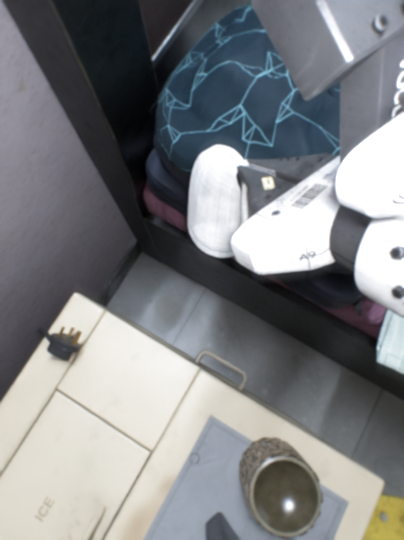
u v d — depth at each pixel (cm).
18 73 41.5
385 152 13.4
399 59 13.8
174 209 69.4
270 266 22.5
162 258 106.8
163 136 46.7
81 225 73.5
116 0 36.7
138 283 113.8
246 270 74.4
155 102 53.6
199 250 75.9
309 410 104.5
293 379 106.6
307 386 106.1
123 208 79.0
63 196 62.4
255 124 40.2
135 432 51.5
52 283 75.0
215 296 112.6
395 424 103.4
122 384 53.1
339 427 103.3
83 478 50.3
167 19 47.7
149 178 59.7
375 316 63.2
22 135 46.8
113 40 39.0
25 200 53.9
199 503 49.2
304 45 13.5
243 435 51.2
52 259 70.0
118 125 47.6
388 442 102.3
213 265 80.9
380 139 14.0
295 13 13.1
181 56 56.1
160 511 49.0
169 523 48.7
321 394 105.5
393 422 103.5
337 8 12.1
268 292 75.9
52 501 49.6
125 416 52.0
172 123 45.2
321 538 48.1
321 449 50.8
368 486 49.6
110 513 49.2
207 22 58.2
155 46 48.2
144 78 47.5
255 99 39.8
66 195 63.0
